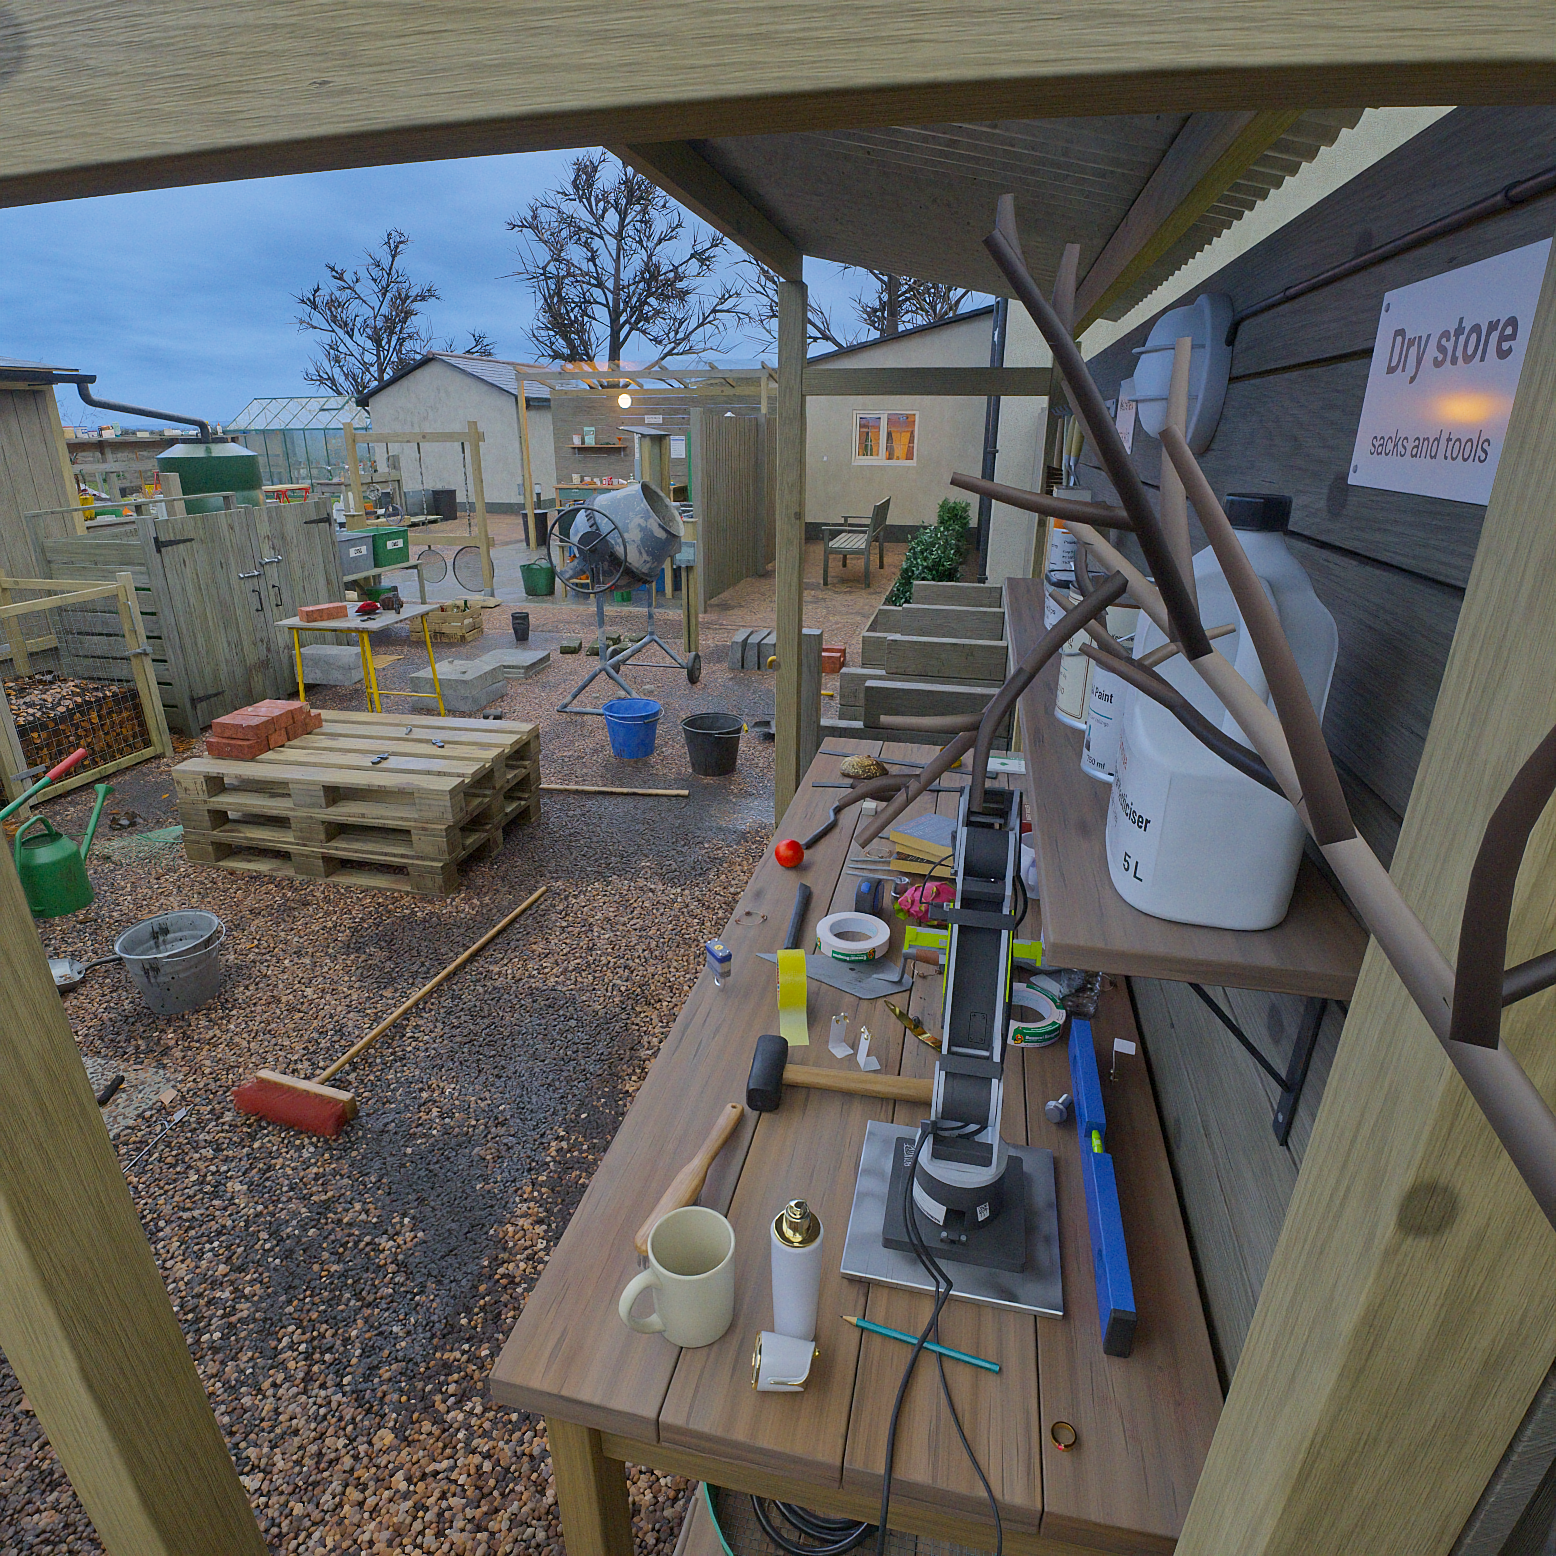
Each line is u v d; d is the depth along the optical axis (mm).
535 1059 2486
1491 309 500
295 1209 1981
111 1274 713
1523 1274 361
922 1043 1207
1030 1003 1280
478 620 7483
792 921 1474
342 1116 2223
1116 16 284
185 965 2605
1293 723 123
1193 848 591
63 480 5687
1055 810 801
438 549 12950
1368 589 651
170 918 2769
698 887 3421
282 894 3345
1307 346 813
